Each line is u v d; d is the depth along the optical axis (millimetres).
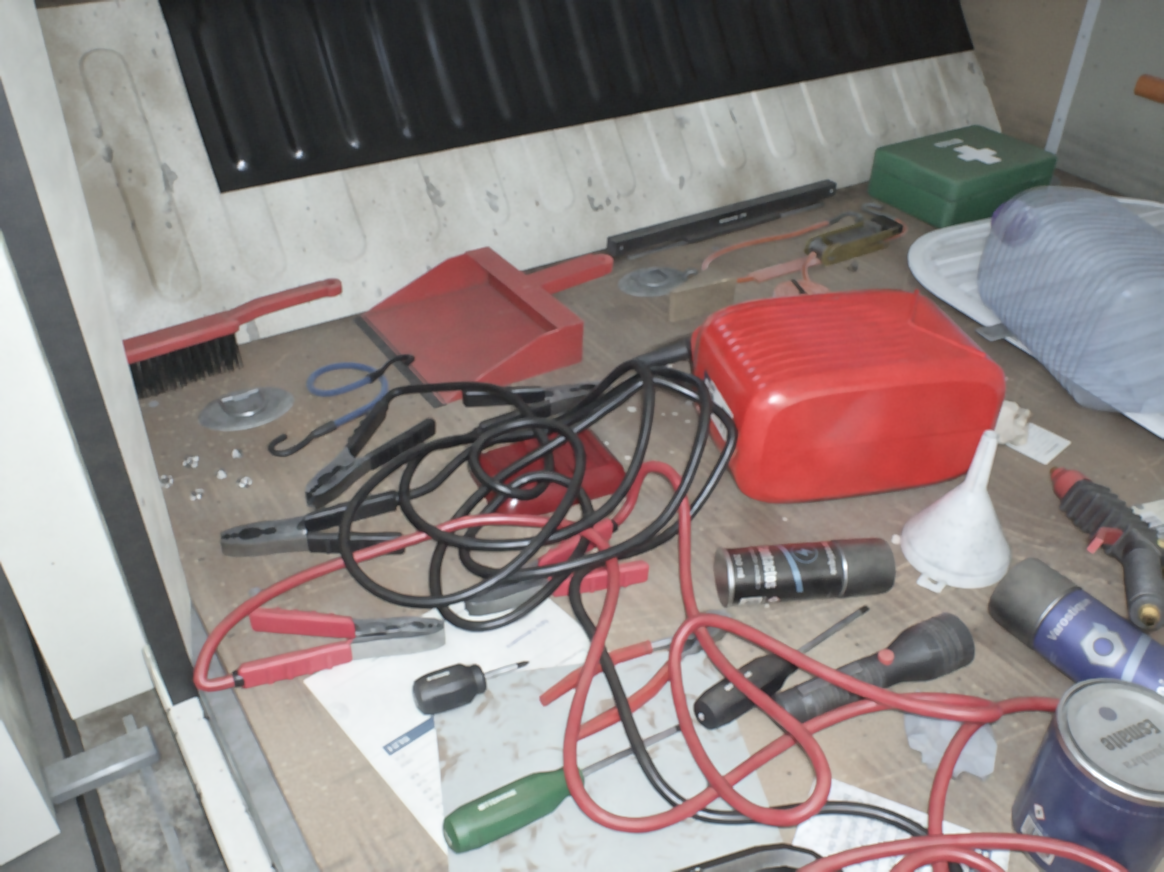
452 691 781
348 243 1297
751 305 1041
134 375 1125
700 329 1059
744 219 1543
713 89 1571
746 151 1602
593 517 911
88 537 804
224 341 1159
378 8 1321
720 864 680
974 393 974
